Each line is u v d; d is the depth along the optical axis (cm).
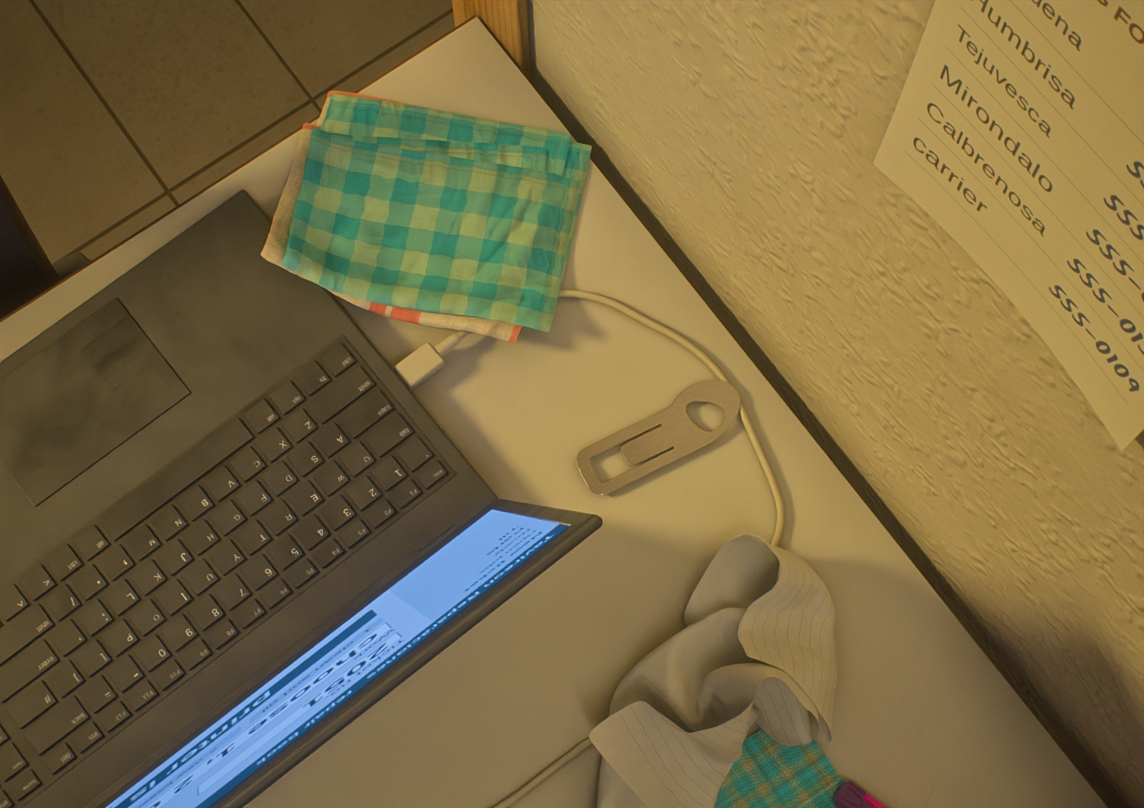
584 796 93.9
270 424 98.0
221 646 94.6
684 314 101.5
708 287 103.4
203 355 99.4
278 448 97.5
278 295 100.3
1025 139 59.9
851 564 97.2
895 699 95.0
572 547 72.7
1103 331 63.2
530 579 72.4
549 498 98.5
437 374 100.7
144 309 100.2
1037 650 91.5
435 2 190.6
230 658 94.4
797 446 99.1
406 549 95.9
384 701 95.5
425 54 106.4
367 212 102.6
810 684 90.3
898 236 74.8
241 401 98.5
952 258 71.4
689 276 105.4
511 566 74.5
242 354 99.3
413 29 189.7
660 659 92.7
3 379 99.0
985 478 83.1
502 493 98.6
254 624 94.9
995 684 95.2
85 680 94.2
